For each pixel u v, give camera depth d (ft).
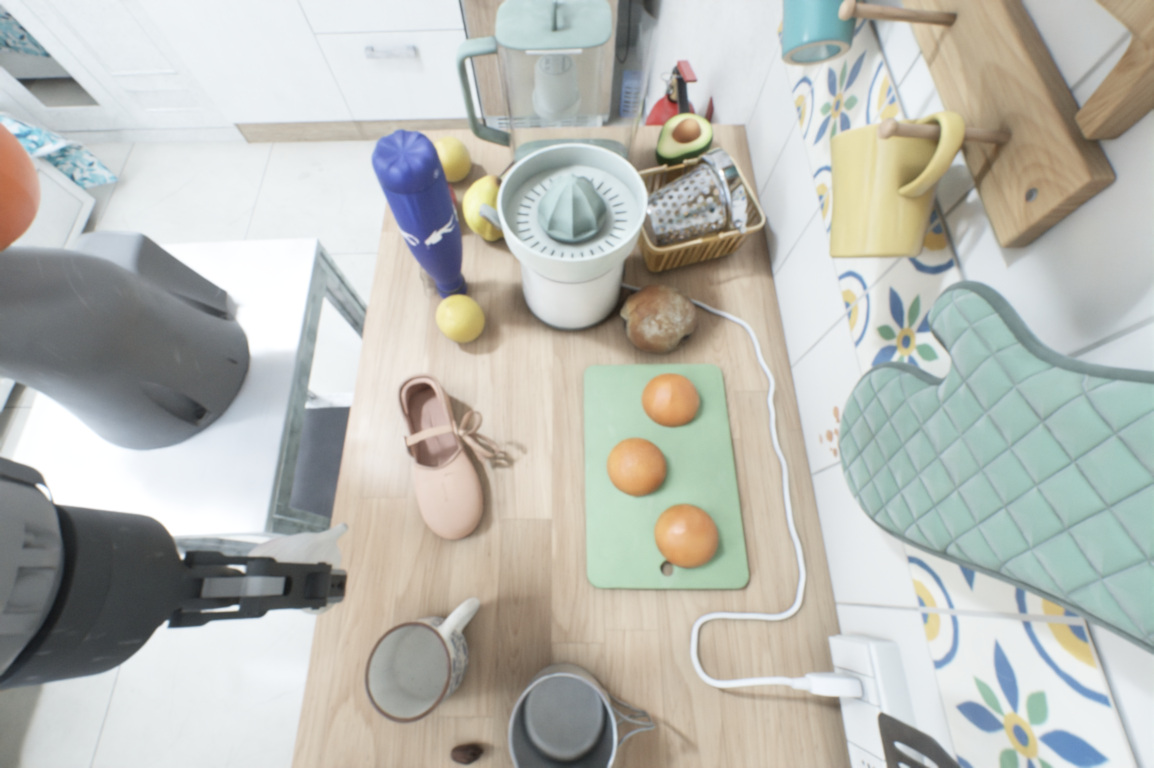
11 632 0.565
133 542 0.742
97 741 4.160
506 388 2.231
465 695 1.788
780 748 1.702
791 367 2.217
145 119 6.407
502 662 1.824
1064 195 0.934
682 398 2.043
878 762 1.441
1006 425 0.871
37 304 1.682
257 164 6.550
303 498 4.046
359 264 5.901
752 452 2.089
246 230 6.143
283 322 2.489
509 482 2.072
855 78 1.696
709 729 1.728
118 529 0.737
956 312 0.986
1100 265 0.922
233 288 2.574
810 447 2.047
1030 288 1.063
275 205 6.279
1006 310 0.910
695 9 3.967
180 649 4.403
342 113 6.195
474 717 1.762
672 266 2.429
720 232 2.297
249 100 6.032
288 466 2.323
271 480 2.188
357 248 5.990
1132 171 0.868
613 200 1.954
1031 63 1.003
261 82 5.814
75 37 5.445
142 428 2.135
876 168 1.142
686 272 2.433
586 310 2.152
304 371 2.501
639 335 2.181
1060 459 0.776
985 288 0.957
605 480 2.037
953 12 1.198
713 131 2.776
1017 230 1.032
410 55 5.414
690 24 4.133
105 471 2.226
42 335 1.690
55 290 1.728
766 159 2.480
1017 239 1.044
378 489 2.077
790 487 2.030
